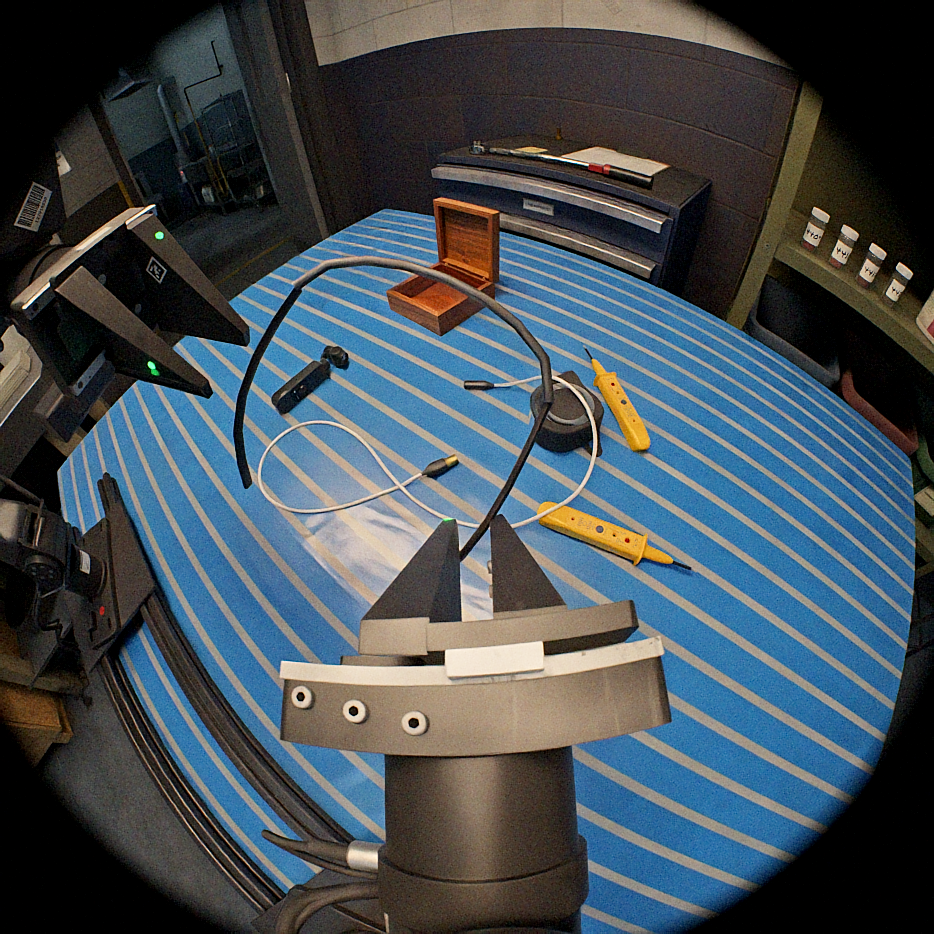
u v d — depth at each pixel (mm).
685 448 429
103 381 191
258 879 187
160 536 425
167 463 493
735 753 235
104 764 723
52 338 108
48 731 633
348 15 735
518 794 66
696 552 359
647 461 425
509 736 72
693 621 321
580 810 237
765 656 282
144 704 299
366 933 141
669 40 423
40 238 101
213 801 243
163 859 549
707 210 763
